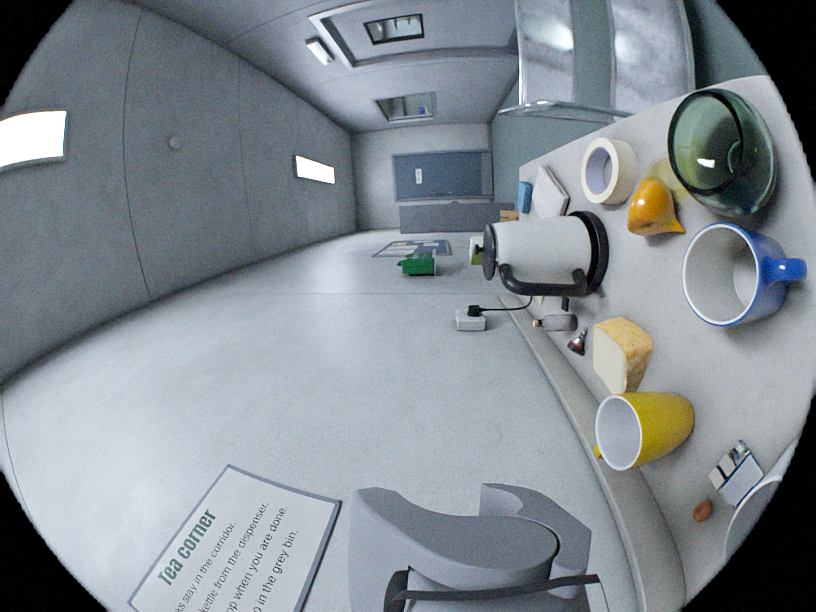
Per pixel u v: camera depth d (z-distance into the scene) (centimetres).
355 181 502.2
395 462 32.3
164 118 109.0
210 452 31.7
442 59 211.3
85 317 74.9
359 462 32.5
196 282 155.6
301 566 17.2
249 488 26.5
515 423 36.7
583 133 138.0
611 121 82.1
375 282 126.9
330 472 30.7
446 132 436.9
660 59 39.1
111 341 68.7
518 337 64.1
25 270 39.5
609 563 11.8
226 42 132.0
